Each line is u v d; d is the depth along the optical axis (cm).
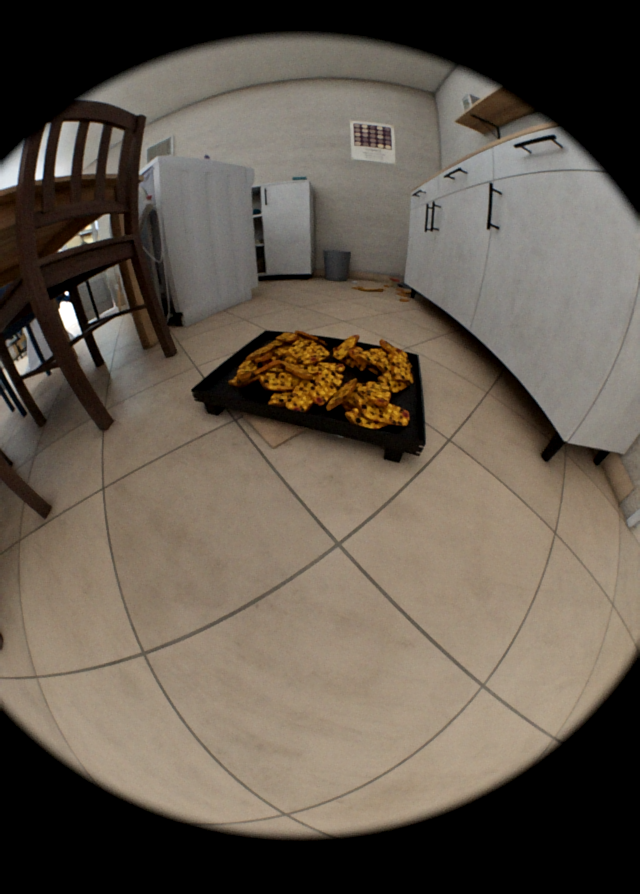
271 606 22.7
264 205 128.4
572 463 32.6
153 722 8.5
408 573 24.5
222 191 68.2
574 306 17.5
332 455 39.0
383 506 31.9
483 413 46.3
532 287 28.2
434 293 87.8
